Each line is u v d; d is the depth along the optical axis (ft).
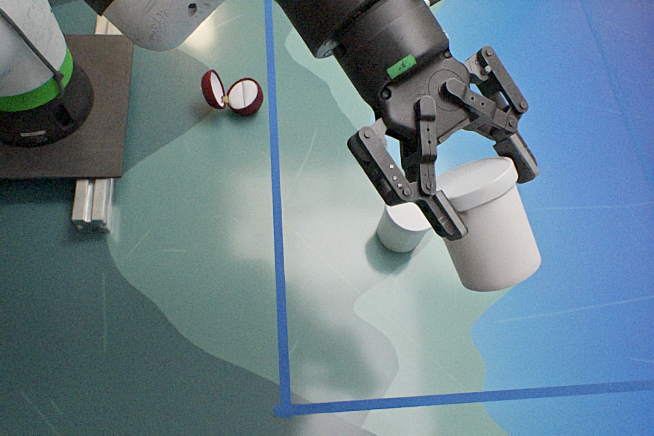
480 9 3.330
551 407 2.367
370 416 2.279
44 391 2.198
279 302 2.444
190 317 2.378
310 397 2.288
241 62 2.985
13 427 2.133
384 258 2.583
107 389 2.224
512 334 2.488
